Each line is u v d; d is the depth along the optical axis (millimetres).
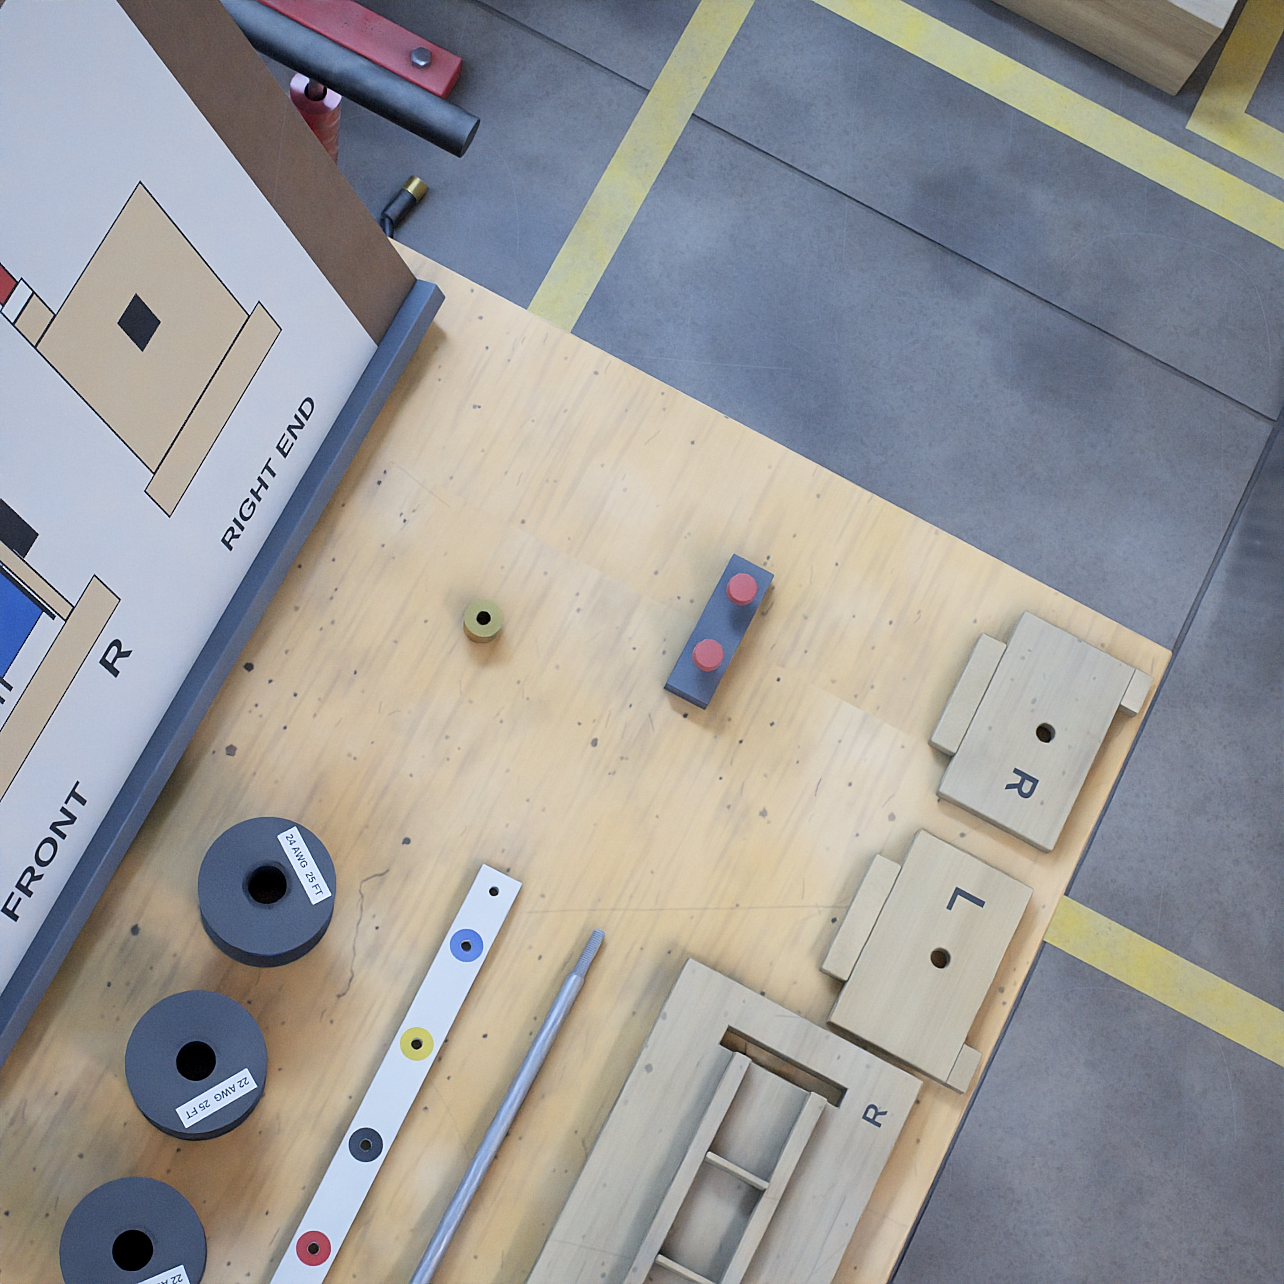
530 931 1247
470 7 2321
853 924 1259
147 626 1205
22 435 1106
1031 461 2275
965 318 2303
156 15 1107
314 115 1786
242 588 1251
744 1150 1219
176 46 1122
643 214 2290
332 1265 1196
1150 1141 2132
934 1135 1247
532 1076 1222
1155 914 2183
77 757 1189
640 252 2280
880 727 1296
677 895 1261
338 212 1241
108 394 1143
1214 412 2310
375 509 1292
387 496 1295
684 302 2273
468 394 1314
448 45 2308
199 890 1189
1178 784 2215
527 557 1296
